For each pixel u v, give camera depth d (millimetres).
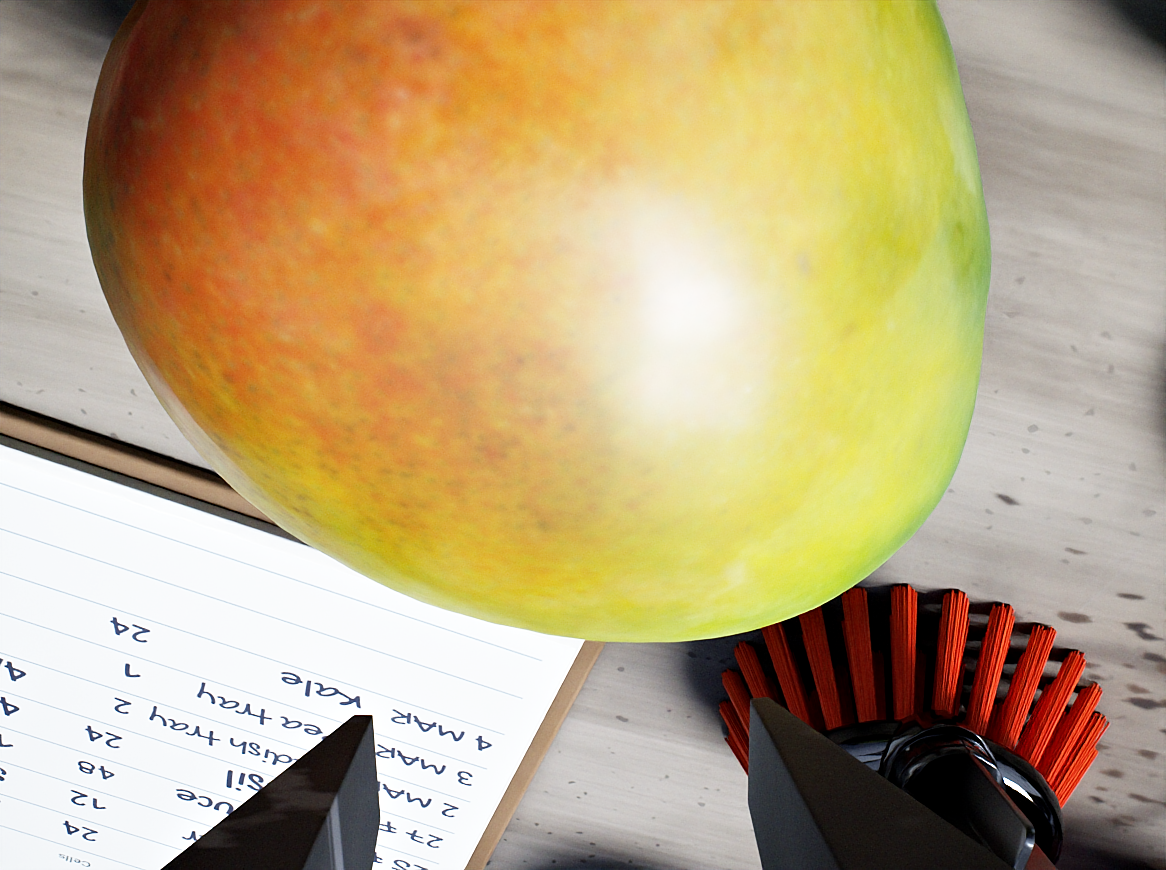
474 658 430
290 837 123
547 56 208
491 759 455
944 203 246
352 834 135
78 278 380
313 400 227
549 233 212
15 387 404
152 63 225
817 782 129
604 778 467
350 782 134
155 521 414
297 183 213
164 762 476
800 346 229
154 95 224
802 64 219
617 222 213
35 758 483
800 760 133
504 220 211
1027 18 310
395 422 226
